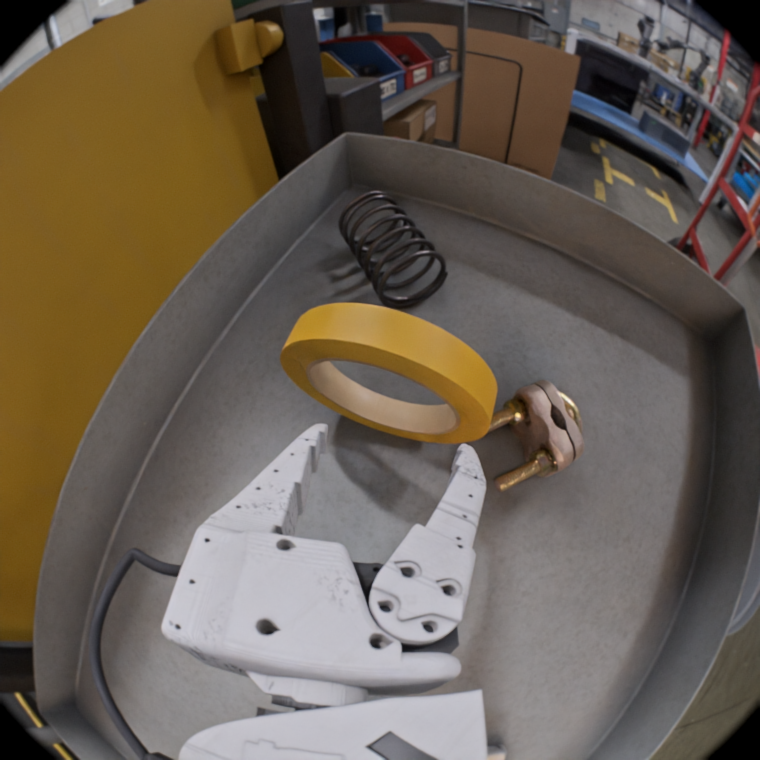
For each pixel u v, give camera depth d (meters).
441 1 0.442
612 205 1.226
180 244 0.270
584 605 0.159
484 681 0.145
